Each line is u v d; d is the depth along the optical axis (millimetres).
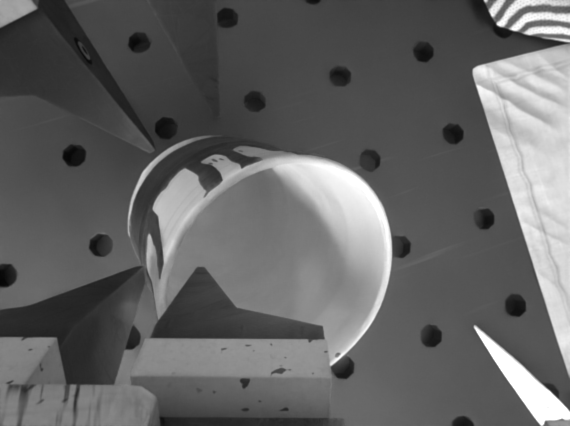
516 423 259
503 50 281
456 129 280
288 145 267
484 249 268
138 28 268
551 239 270
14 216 254
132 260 255
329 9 276
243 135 266
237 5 273
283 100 269
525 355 263
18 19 120
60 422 64
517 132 275
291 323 109
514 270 268
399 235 266
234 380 90
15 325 107
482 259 267
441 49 278
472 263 267
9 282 261
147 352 95
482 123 275
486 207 270
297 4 276
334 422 92
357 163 268
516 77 279
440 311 263
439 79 276
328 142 268
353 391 255
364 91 273
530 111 277
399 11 279
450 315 263
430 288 264
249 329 106
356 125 270
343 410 254
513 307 278
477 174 272
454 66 278
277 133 267
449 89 276
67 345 104
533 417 260
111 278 146
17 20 120
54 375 98
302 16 275
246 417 93
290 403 92
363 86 273
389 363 258
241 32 272
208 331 106
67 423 64
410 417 256
